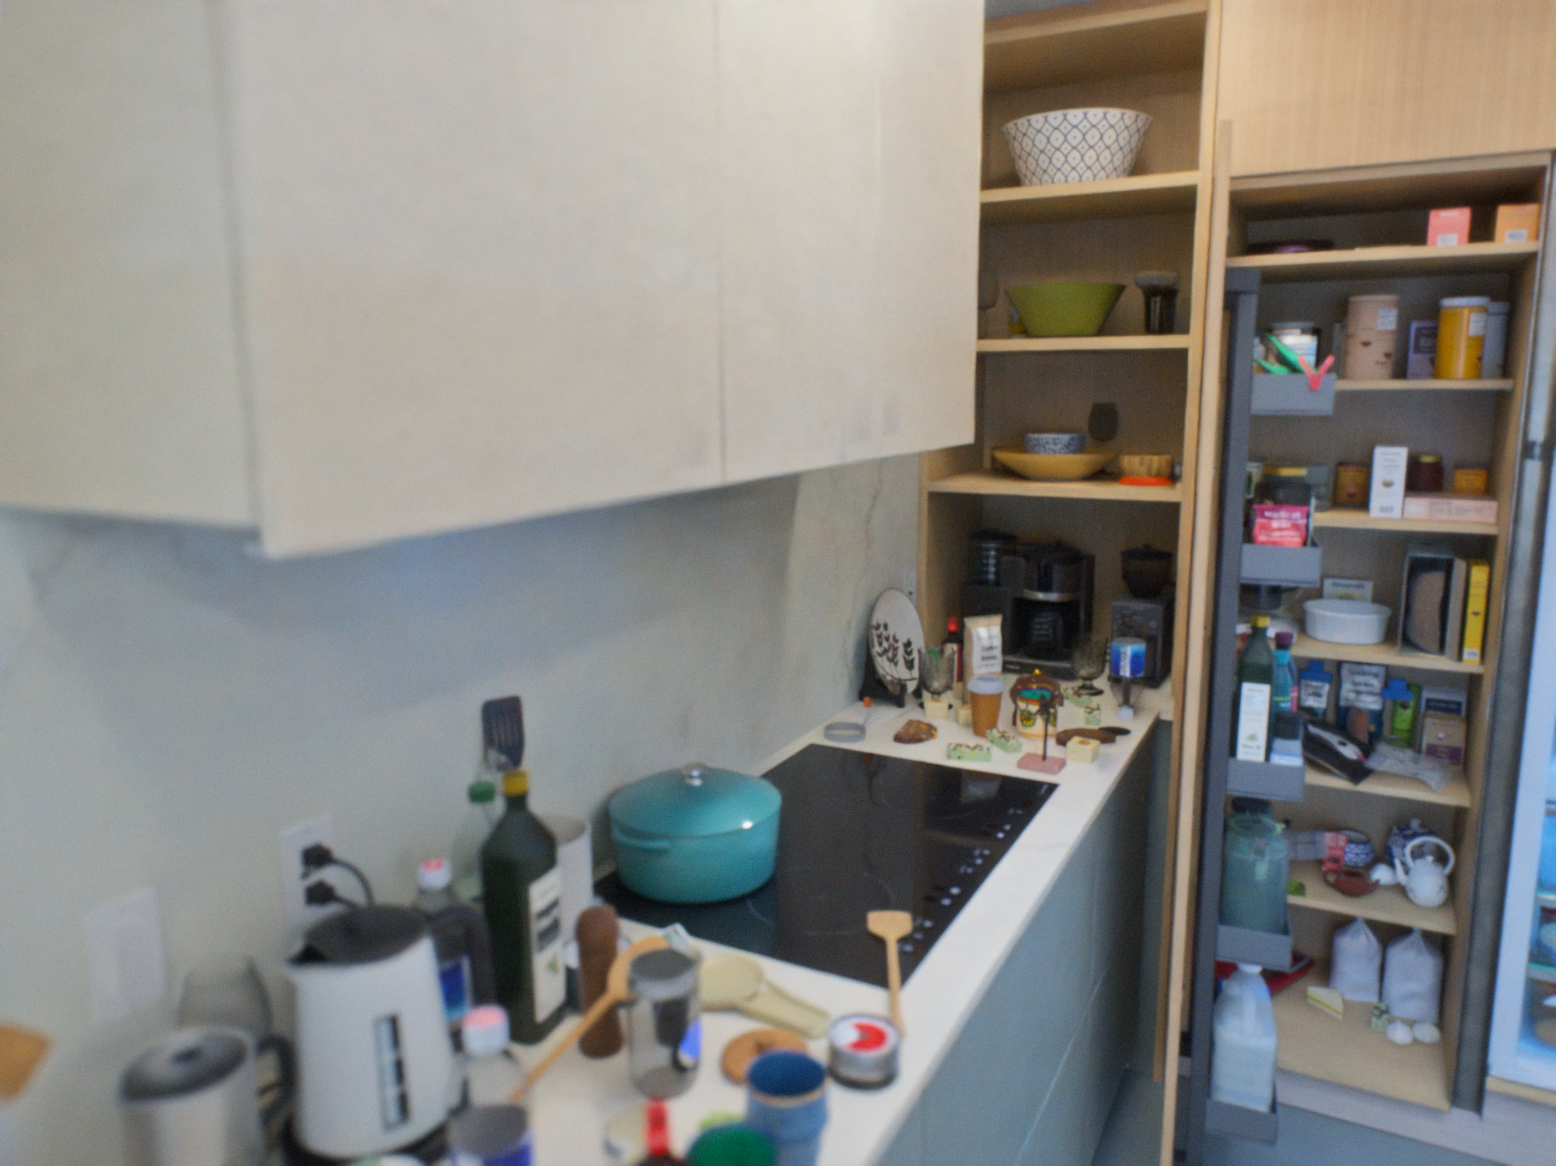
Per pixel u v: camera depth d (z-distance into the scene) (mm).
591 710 1684
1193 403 2370
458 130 881
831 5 1435
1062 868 1741
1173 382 2935
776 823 1646
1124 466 2669
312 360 776
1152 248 2909
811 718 2376
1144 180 2469
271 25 729
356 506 819
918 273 1770
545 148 972
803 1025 1265
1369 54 2124
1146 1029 2653
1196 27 2474
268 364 745
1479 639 2376
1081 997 2013
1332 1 2139
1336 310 2705
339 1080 1026
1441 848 2777
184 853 1107
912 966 1411
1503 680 2222
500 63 916
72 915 1013
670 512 1836
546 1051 1245
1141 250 2923
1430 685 2733
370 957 1027
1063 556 2727
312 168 764
